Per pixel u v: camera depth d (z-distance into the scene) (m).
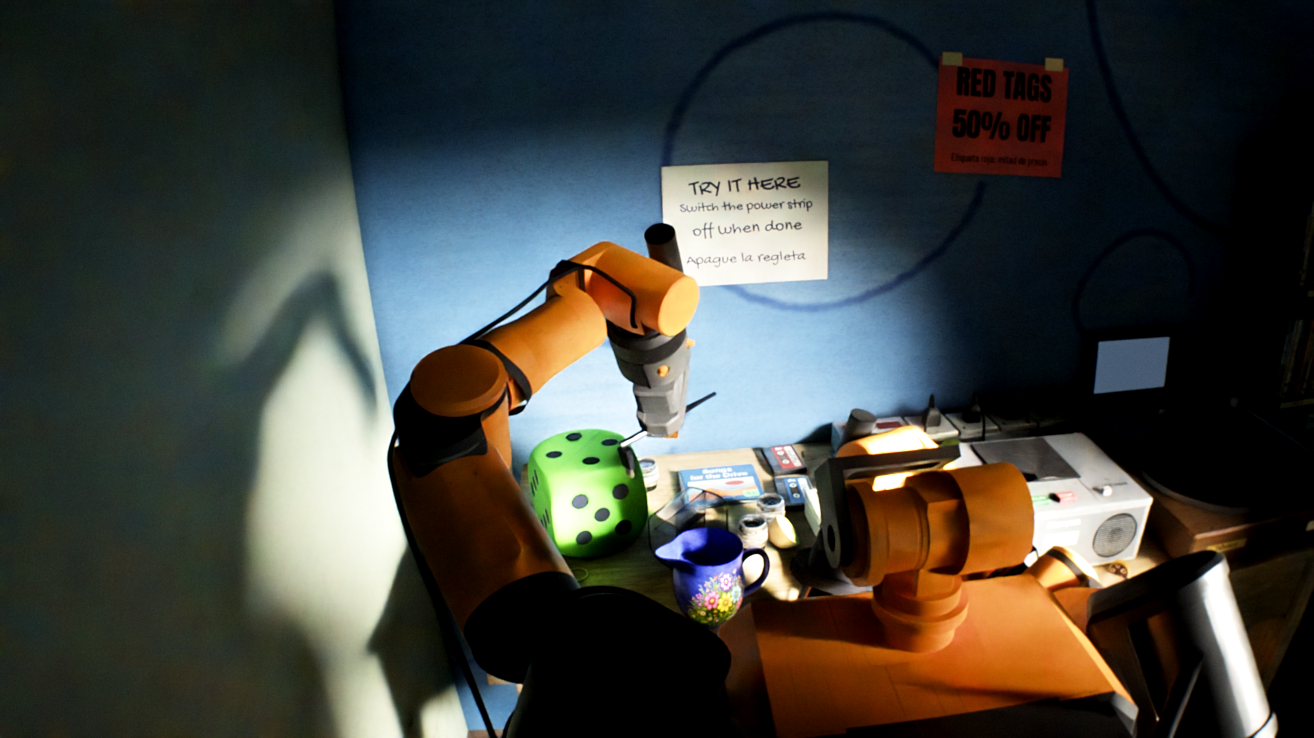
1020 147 1.353
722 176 1.344
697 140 1.321
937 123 1.330
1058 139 1.350
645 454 1.539
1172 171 1.384
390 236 1.345
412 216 1.335
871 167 1.355
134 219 0.637
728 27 1.251
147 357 0.657
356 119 1.263
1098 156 1.366
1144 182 1.390
